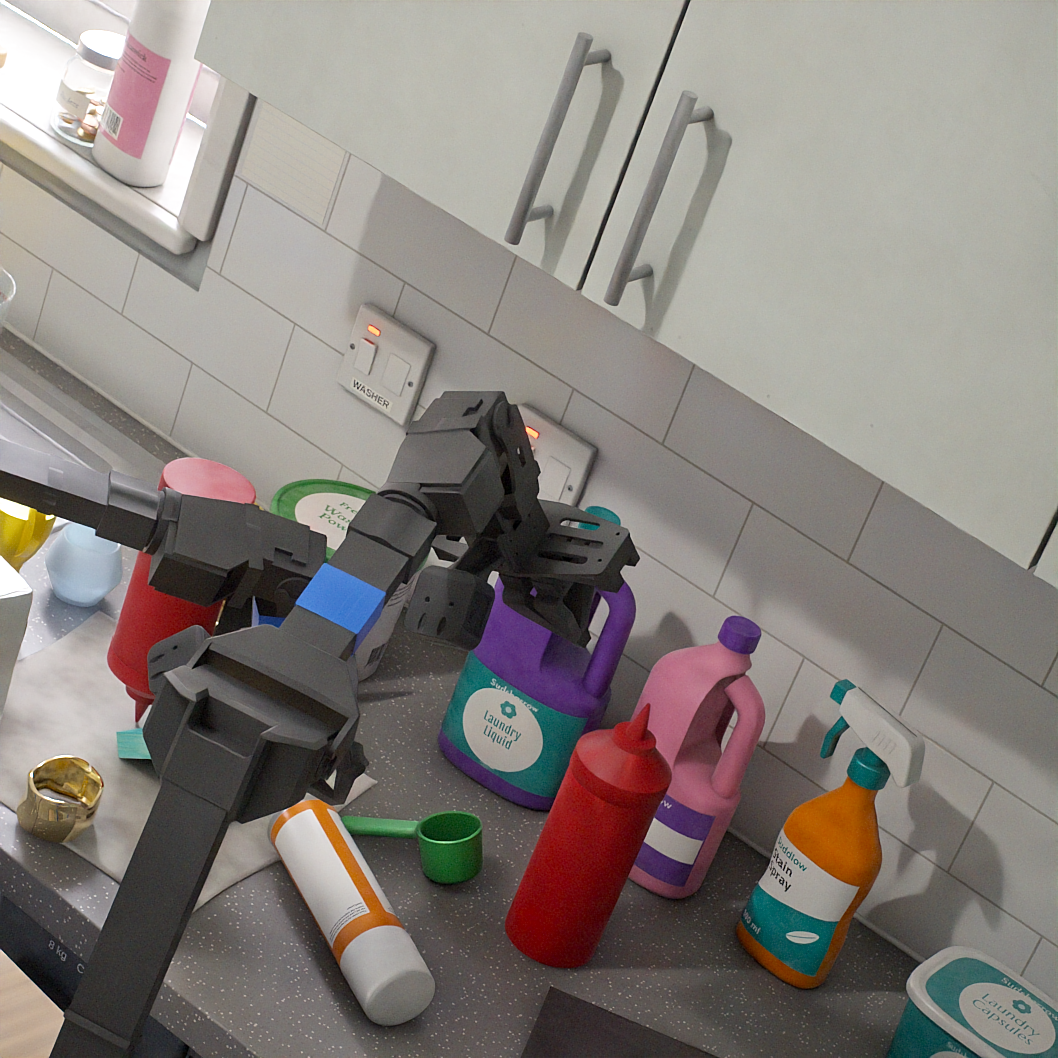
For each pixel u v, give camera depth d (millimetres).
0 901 2208
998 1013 2178
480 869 2235
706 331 1965
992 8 1780
